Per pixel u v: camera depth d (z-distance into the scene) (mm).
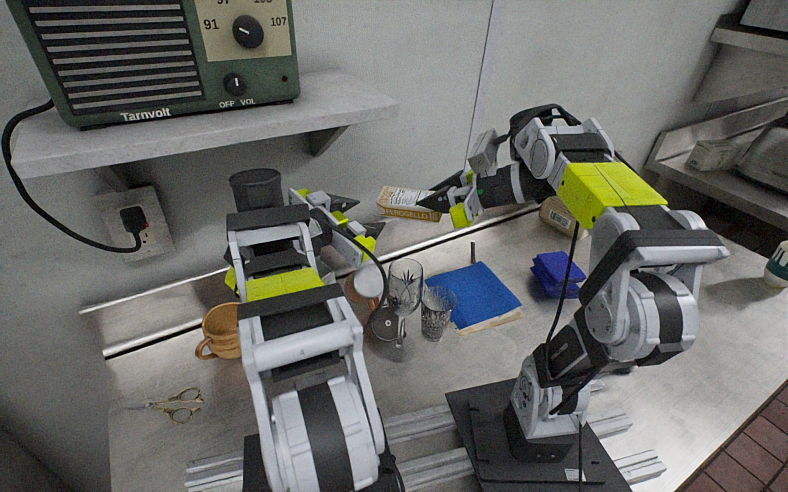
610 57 1065
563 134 454
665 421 679
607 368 386
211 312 730
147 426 629
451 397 655
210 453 602
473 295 873
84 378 778
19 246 597
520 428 550
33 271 625
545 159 449
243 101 507
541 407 513
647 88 1241
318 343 263
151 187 620
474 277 920
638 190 386
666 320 336
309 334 265
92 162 415
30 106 492
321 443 250
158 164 633
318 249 514
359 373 283
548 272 896
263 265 402
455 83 848
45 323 680
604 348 379
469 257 1004
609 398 709
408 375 726
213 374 708
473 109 915
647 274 369
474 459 578
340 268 931
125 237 641
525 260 1006
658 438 655
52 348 711
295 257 413
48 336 695
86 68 408
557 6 875
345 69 706
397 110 573
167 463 588
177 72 450
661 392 723
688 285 356
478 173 578
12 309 640
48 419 787
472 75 859
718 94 1364
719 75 1347
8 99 501
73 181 586
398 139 851
